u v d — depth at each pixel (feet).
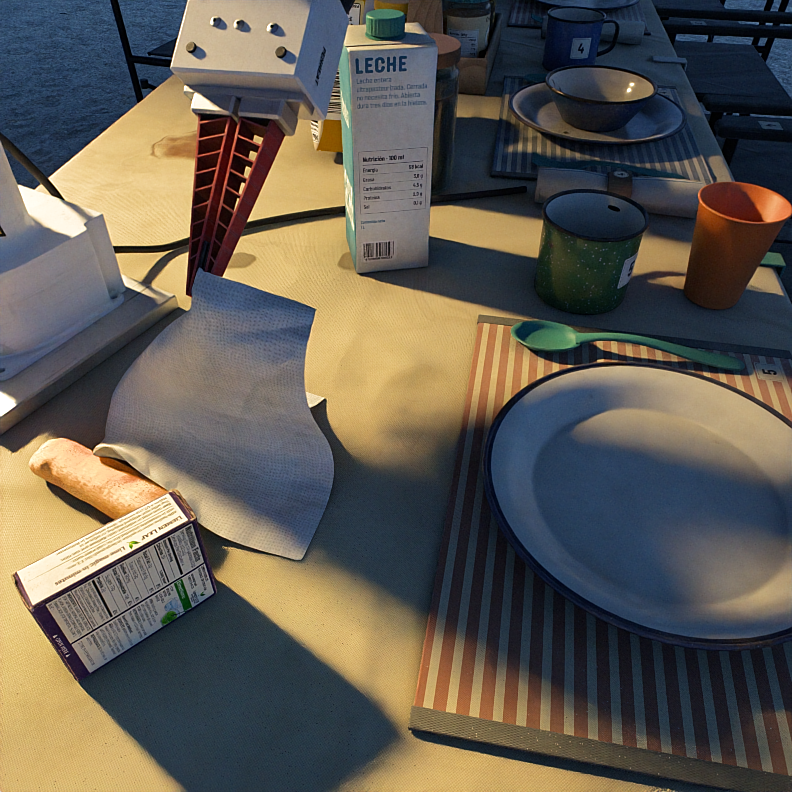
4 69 10.769
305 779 1.091
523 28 4.226
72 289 1.807
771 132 3.727
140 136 2.959
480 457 1.587
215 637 1.272
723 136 3.777
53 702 1.177
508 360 1.846
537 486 1.509
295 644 1.262
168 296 1.992
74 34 12.177
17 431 1.654
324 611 1.312
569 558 1.361
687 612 1.265
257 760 1.113
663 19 5.694
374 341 1.921
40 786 1.079
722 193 1.987
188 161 2.779
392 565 1.387
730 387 1.667
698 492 1.500
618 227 2.061
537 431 1.606
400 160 1.942
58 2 13.812
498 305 2.055
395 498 1.514
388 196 2.009
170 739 1.136
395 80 1.793
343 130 2.022
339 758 1.115
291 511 1.480
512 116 3.128
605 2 4.624
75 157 2.800
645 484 1.515
